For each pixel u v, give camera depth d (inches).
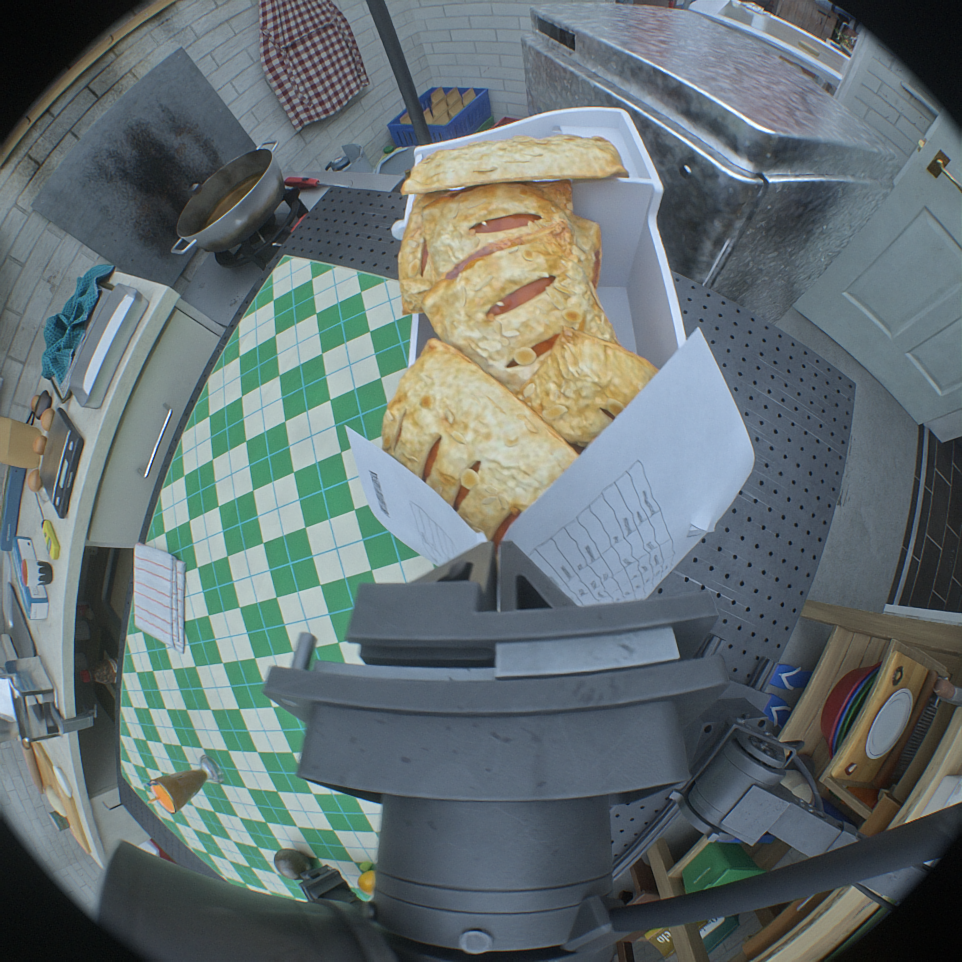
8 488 17.09
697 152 15.06
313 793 17.08
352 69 31.88
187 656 19.41
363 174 33.45
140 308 17.07
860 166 11.94
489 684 2.86
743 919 20.37
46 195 10.97
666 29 13.43
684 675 2.64
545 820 2.19
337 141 42.80
